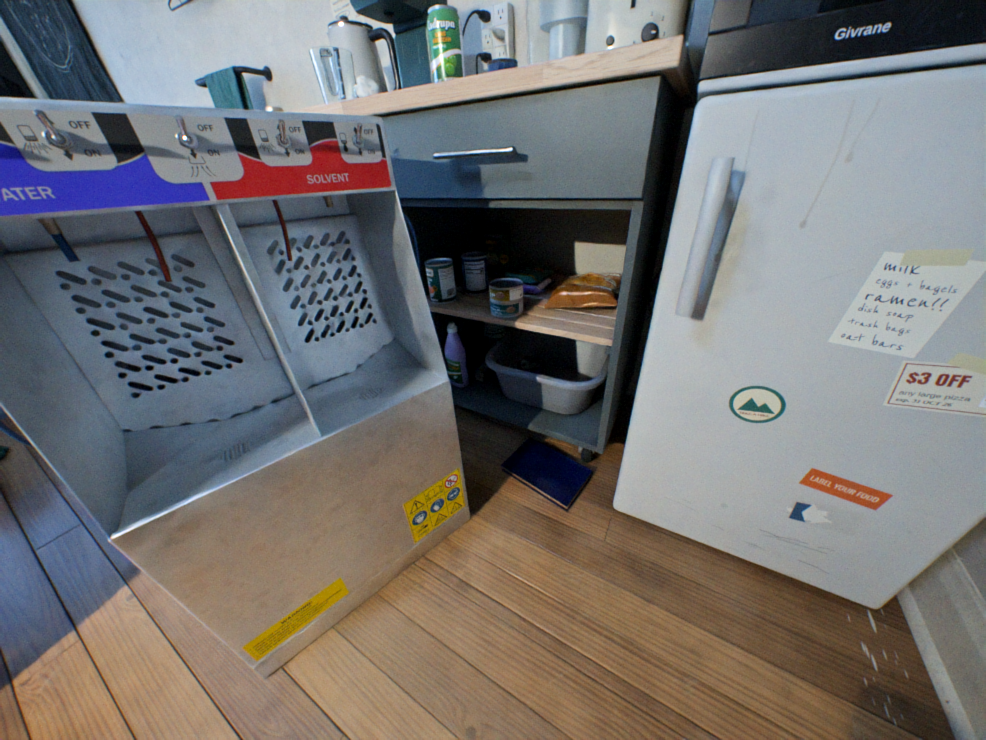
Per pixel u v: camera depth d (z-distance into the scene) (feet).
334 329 2.176
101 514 1.205
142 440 1.635
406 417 1.882
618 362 2.338
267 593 1.697
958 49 1.000
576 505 2.784
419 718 1.739
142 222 1.319
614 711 1.732
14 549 2.647
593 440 2.820
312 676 1.902
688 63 1.654
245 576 1.583
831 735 1.630
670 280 1.633
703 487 2.107
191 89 5.552
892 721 1.662
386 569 2.243
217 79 4.571
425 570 2.382
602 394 3.373
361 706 1.787
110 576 2.434
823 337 1.454
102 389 1.574
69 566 2.511
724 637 1.979
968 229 1.127
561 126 1.752
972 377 1.291
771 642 1.950
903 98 1.064
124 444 1.591
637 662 1.897
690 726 1.675
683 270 1.586
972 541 1.877
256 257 1.868
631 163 1.678
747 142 1.278
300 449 1.537
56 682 1.925
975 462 1.411
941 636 1.839
